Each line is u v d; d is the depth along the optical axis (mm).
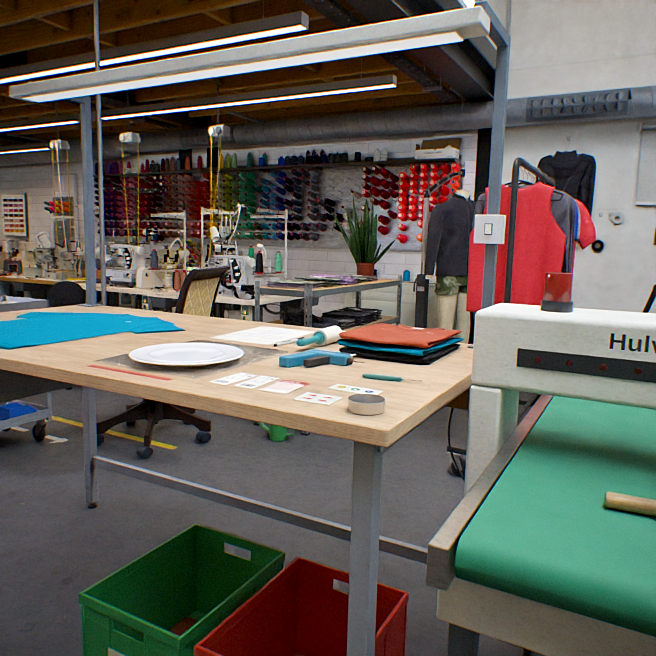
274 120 6412
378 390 1179
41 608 1895
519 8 5116
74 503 2644
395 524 2519
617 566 736
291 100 5684
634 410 1450
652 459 1114
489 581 767
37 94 2082
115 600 1585
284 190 6417
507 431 1222
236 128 6299
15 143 8574
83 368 1317
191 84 5313
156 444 3423
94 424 2563
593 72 4895
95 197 7681
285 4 3508
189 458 3219
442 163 5474
